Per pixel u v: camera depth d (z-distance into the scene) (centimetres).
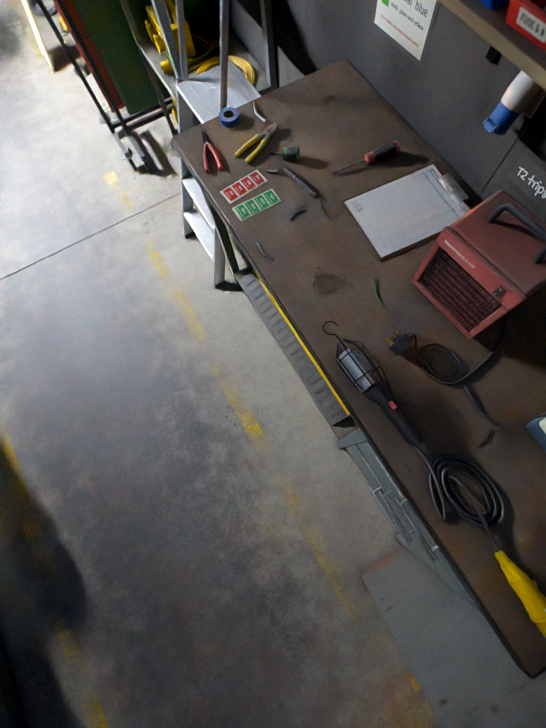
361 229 87.9
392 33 87.8
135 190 208.4
